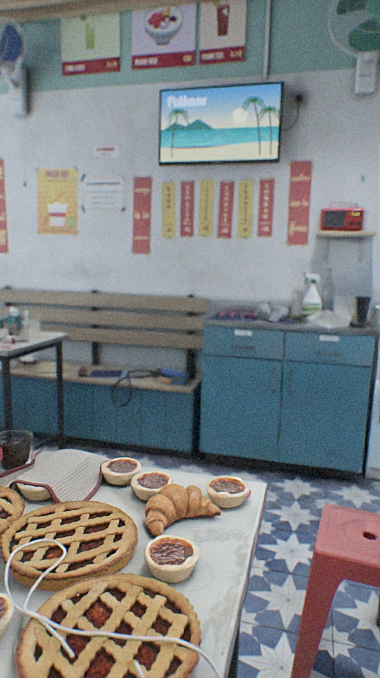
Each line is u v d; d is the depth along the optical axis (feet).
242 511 2.745
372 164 8.688
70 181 10.253
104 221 10.216
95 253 10.397
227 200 9.465
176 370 10.372
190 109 9.089
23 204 10.641
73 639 1.710
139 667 1.568
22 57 9.069
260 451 8.729
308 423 8.407
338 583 3.956
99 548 2.217
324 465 8.464
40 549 2.211
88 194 10.199
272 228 9.340
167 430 9.276
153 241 10.011
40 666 1.568
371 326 8.269
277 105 8.680
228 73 9.055
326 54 8.572
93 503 2.614
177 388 9.001
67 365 10.574
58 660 1.600
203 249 9.766
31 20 9.567
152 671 1.563
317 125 8.813
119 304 10.259
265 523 7.117
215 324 8.522
